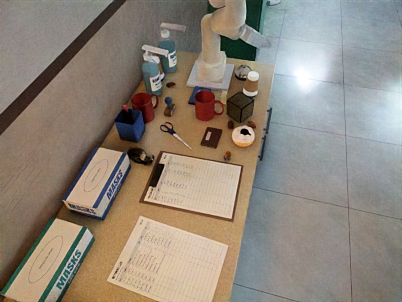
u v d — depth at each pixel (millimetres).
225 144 1160
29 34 741
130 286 836
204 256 885
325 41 2956
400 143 2114
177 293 822
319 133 2187
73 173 1035
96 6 980
